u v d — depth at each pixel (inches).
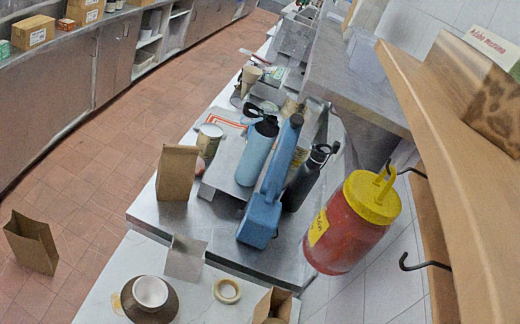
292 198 39.56
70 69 70.39
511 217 4.92
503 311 2.74
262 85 60.73
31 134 62.94
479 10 16.58
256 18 263.12
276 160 38.08
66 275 54.10
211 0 149.43
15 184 63.63
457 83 9.48
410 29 31.53
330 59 25.94
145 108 107.63
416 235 17.17
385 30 42.89
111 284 25.46
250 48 191.63
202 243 27.84
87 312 22.31
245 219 32.23
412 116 8.17
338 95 20.09
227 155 41.69
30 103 58.28
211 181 37.03
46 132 69.47
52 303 47.91
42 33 51.03
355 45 34.82
